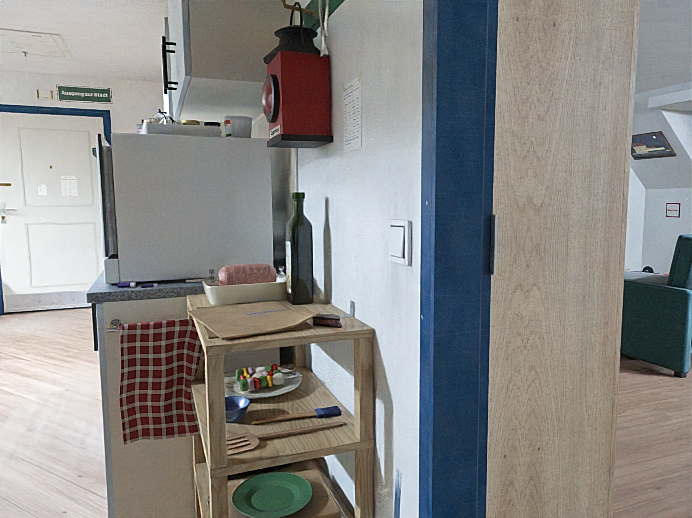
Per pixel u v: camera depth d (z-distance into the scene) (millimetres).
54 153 5175
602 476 1312
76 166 5256
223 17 1436
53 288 5293
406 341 923
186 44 1411
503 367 1166
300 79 1204
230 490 1266
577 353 1241
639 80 5590
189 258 1541
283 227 1734
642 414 2666
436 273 806
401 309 936
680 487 1999
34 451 2323
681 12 3562
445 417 839
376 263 1033
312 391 1351
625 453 2261
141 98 5417
